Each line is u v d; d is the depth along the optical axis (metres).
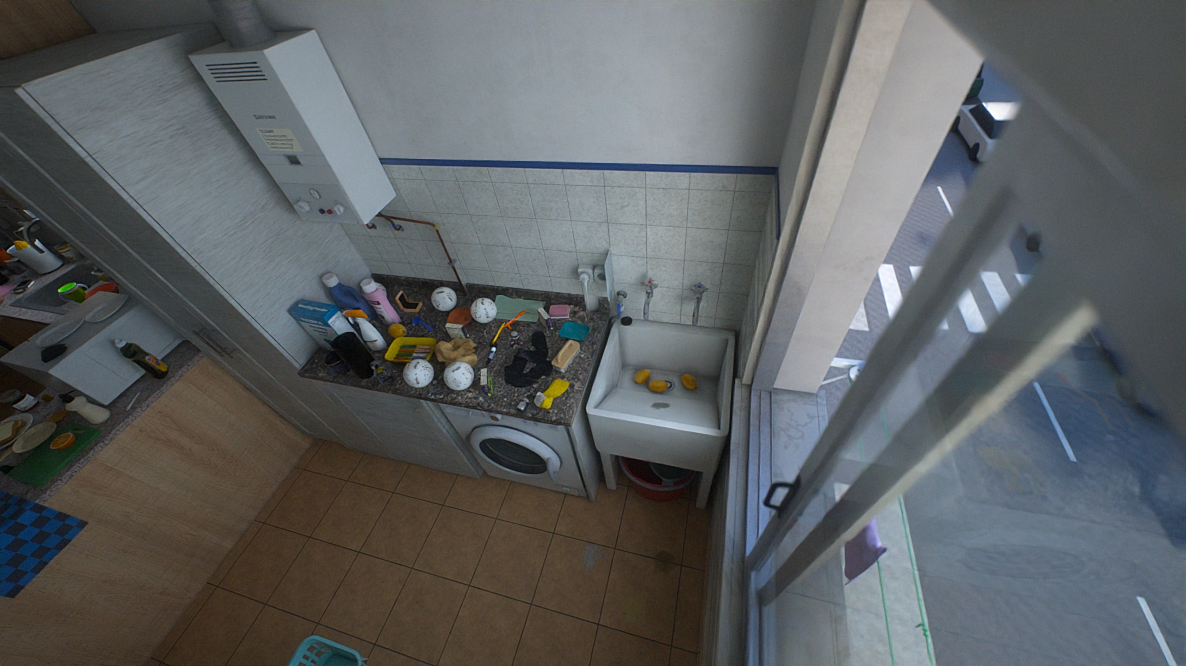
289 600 2.093
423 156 1.609
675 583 1.973
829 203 0.944
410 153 1.614
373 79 1.429
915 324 0.403
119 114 1.227
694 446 1.638
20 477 1.624
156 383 1.914
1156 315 0.184
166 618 2.028
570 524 2.202
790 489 0.766
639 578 2.002
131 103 1.248
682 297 1.802
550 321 1.860
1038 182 0.265
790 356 1.375
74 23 1.506
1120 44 0.179
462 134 1.499
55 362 1.682
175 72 1.338
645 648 1.821
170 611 2.041
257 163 1.611
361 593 2.082
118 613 1.846
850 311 1.183
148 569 1.934
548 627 1.908
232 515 2.272
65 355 1.705
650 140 1.346
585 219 1.631
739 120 1.236
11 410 3.181
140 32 1.436
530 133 1.431
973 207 0.330
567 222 1.663
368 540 2.253
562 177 1.520
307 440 2.664
